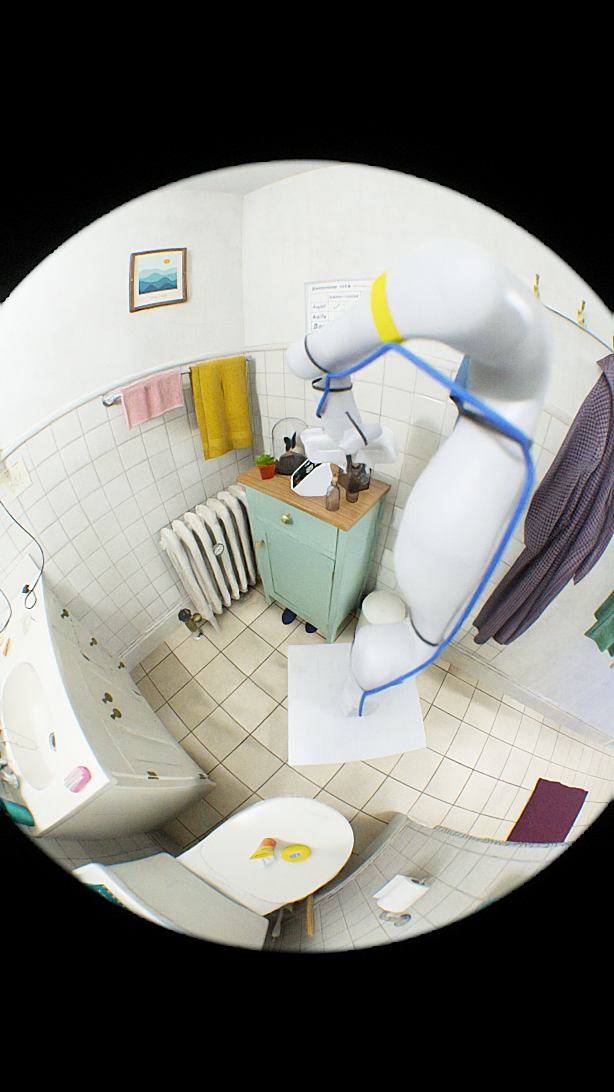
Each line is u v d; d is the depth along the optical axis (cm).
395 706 54.6
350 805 73.3
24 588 49.4
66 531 66.0
